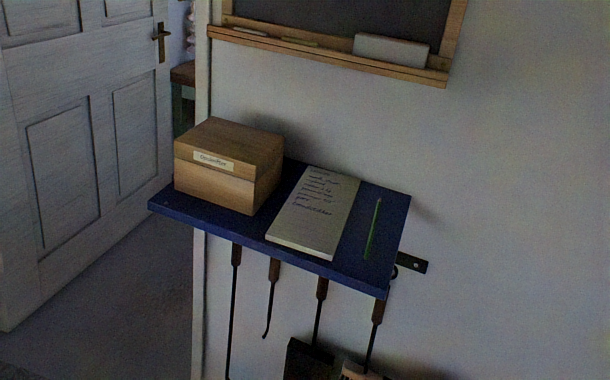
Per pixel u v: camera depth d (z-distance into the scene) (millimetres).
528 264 704
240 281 979
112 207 1996
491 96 637
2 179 1454
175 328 1714
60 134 1627
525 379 779
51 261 1740
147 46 1952
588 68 579
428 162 710
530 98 618
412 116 693
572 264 678
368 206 698
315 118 763
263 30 724
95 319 1724
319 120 761
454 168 696
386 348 880
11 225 1532
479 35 615
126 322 1721
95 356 1600
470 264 744
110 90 1821
